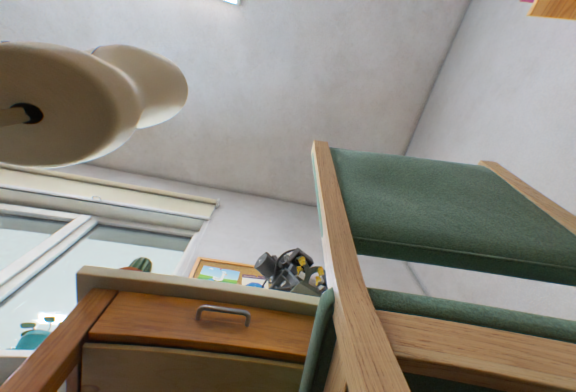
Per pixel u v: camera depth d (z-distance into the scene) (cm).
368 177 62.6
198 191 271.0
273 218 254.0
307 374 40.6
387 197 56.6
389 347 28.4
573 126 135.0
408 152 264.6
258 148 268.5
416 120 259.0
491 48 193.0
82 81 69.0
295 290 84.2
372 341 28.7
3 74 69.0
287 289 87.9
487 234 50.7
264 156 271.5
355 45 236.5
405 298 36.8
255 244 215.4
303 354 63.5
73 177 241.5
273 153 270.3
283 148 268.4
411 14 229.6
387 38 235.0
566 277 48.0
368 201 53.7
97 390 64.5
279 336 66.1
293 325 69.3
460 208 56.9
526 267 47.5
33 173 241.3
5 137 74.2
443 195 60.2
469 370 30.2
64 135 73.7
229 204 260.8
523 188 66.3
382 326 32.5
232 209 254.0
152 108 99.7
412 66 242.7
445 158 210.6
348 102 252.7
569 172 131.9
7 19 235.1
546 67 153.8
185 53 239.2
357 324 30.4
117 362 61.7
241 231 226.8
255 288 72.7
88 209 226.8
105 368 62.2
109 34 235.9
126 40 237.0
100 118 72.0
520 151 155.0
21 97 70.7
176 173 278.6
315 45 236.2
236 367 62.9
